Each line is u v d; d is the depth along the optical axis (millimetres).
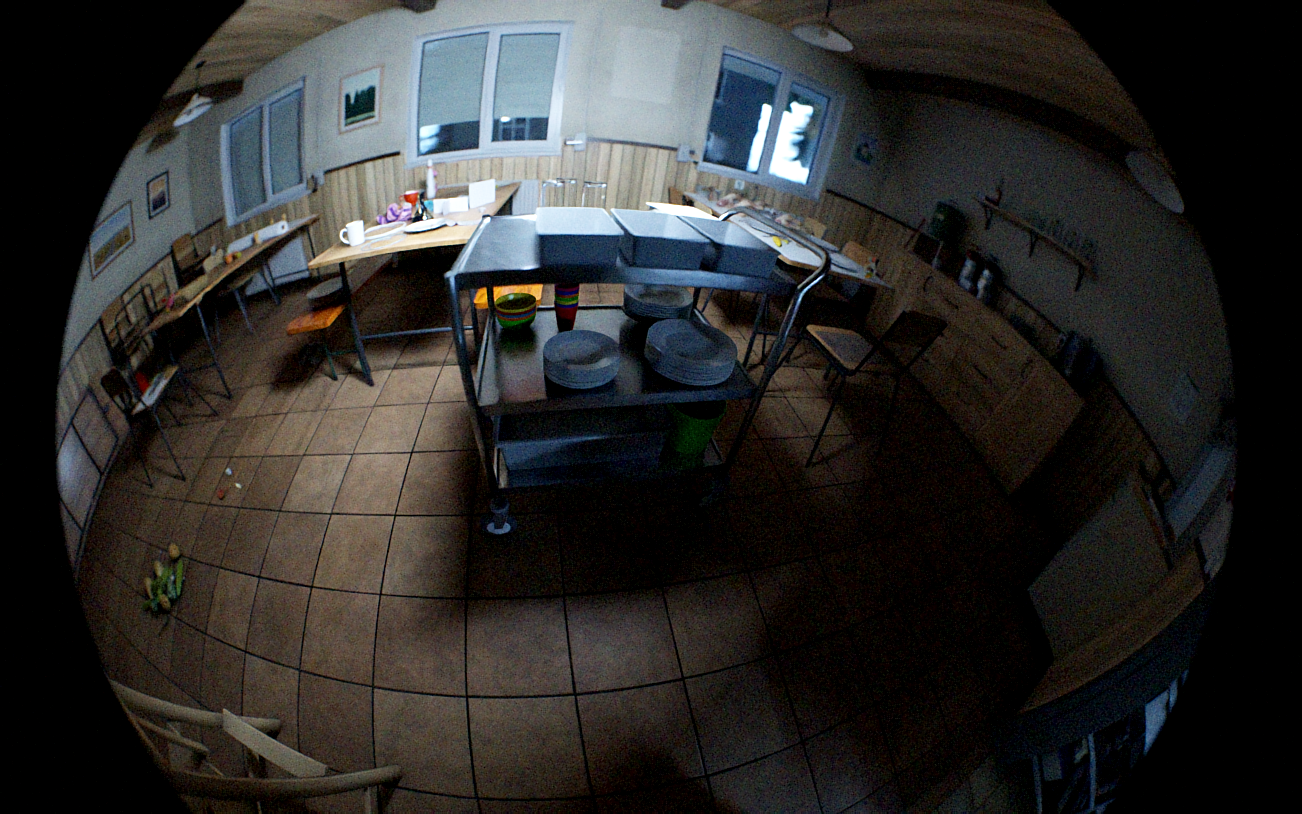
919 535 1347
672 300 1130
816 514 1370
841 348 1472
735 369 1030
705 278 686
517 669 833
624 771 672
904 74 1428
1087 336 1081
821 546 1262
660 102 2093
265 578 745
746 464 1514
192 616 456
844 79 1885
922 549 1292
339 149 1611
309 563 856
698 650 950
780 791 634
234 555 731
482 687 772
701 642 969
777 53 1750
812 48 1672
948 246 2071
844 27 1149
